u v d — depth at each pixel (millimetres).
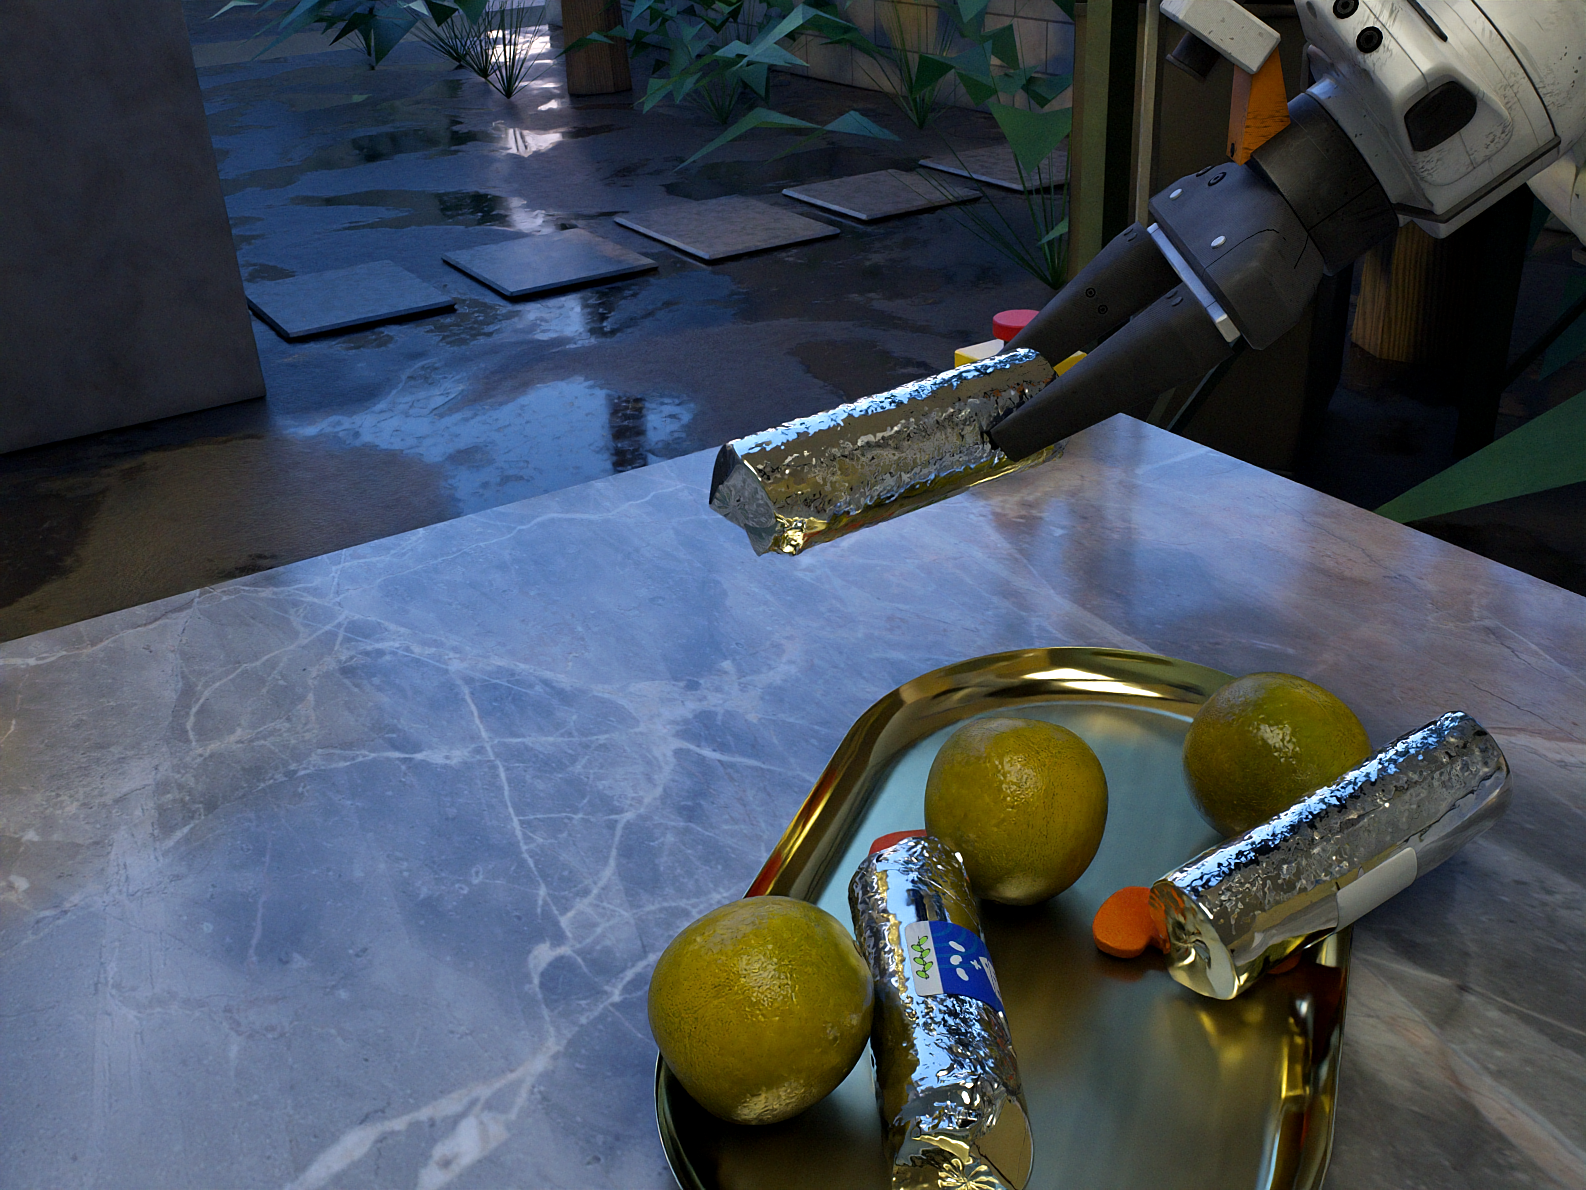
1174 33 2556
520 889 659
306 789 736
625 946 623
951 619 856
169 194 3397
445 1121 544
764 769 732
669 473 1064
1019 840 586
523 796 722
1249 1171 504
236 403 3655
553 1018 588
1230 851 563
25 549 2958
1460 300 3429
